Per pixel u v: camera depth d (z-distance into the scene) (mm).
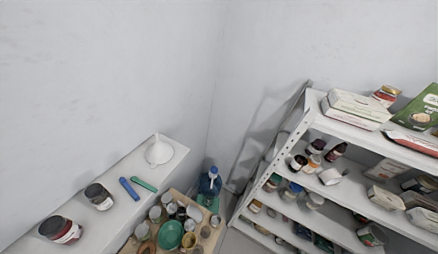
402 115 652
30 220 381
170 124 798
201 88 957
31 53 270
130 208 457
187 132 1044
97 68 376
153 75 551
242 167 1572
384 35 632
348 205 740
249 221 1571
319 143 882
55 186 402
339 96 596
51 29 280
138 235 818
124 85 462
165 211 1018
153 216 896
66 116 358
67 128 371
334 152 879
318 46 749
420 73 646
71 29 304
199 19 656
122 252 835
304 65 821
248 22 827
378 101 621
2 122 273
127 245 860
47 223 325
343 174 864
